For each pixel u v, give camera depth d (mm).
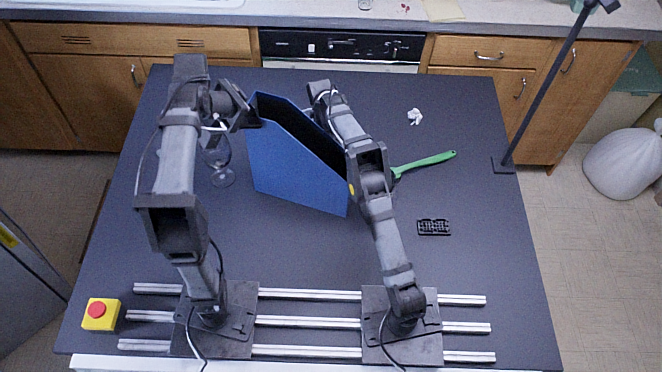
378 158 1045
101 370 1091
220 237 1269
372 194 1044
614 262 2134
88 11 1612
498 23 1628
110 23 1681
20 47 1787
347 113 1130
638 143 2144
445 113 1549
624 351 1906
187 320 1063
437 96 1593
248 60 1802
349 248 1260
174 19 1634
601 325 1966
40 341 1869
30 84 1919
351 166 1011
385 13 1643
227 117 1013
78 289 1175
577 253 2156
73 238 2133
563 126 2065
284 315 1152
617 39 1705
